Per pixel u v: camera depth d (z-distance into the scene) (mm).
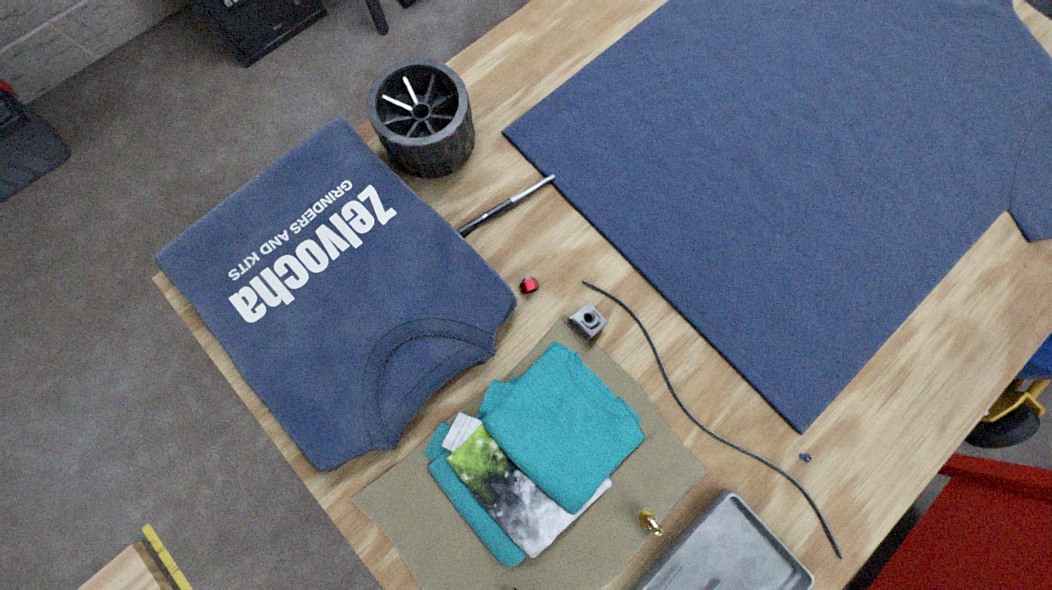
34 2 1275
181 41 1507
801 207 514
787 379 468
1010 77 561
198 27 1521
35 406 1228
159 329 1283
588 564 428
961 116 547
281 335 437
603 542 432
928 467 455
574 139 529
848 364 473
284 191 473
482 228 506
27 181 1358
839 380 469
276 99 1463
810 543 437
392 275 453
